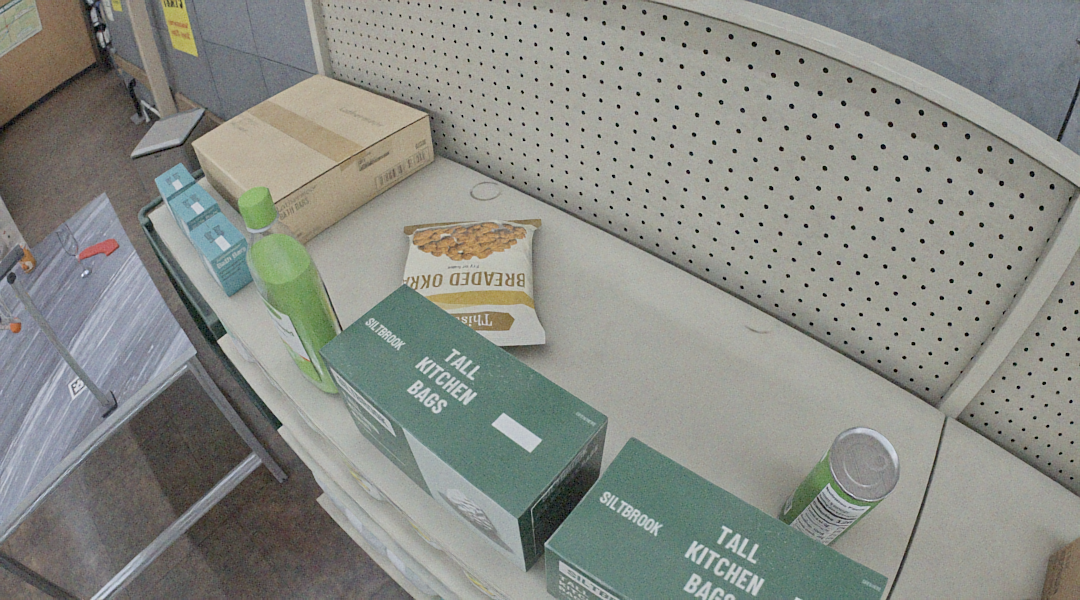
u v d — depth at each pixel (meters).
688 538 0.328
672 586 0.305
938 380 0.533
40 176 3.678
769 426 0.535
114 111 4.503
